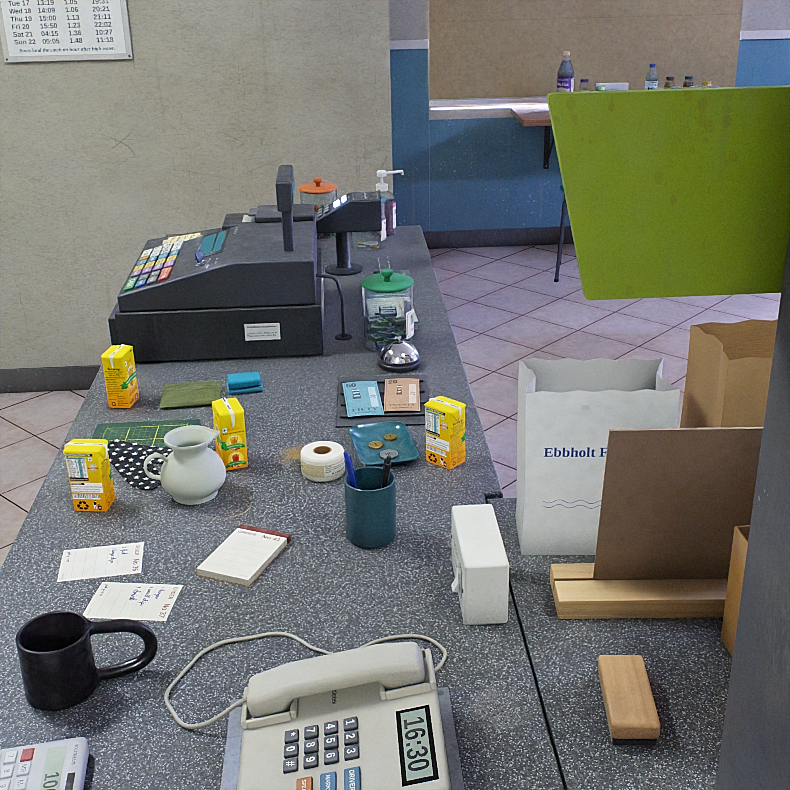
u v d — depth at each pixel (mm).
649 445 1263
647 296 803
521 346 4559
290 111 3853
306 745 1095
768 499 842
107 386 1950
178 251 2267
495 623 1347
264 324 2139
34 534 1568
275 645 1319
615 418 1405
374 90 3842
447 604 1390
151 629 1260
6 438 3846
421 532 1552
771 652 850
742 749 924
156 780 1117
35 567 1488
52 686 1202
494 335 4683
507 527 1560
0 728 1193
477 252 5826
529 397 1392
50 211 3945
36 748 1139
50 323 4120
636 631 1330
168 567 1482
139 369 2134
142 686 1253
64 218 3959
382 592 1417
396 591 1419
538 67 5532
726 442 1260
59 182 3904
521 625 1354
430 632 1337
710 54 5560
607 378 1498
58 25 3672
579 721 1185
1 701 1234
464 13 5403
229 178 3937
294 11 3716
